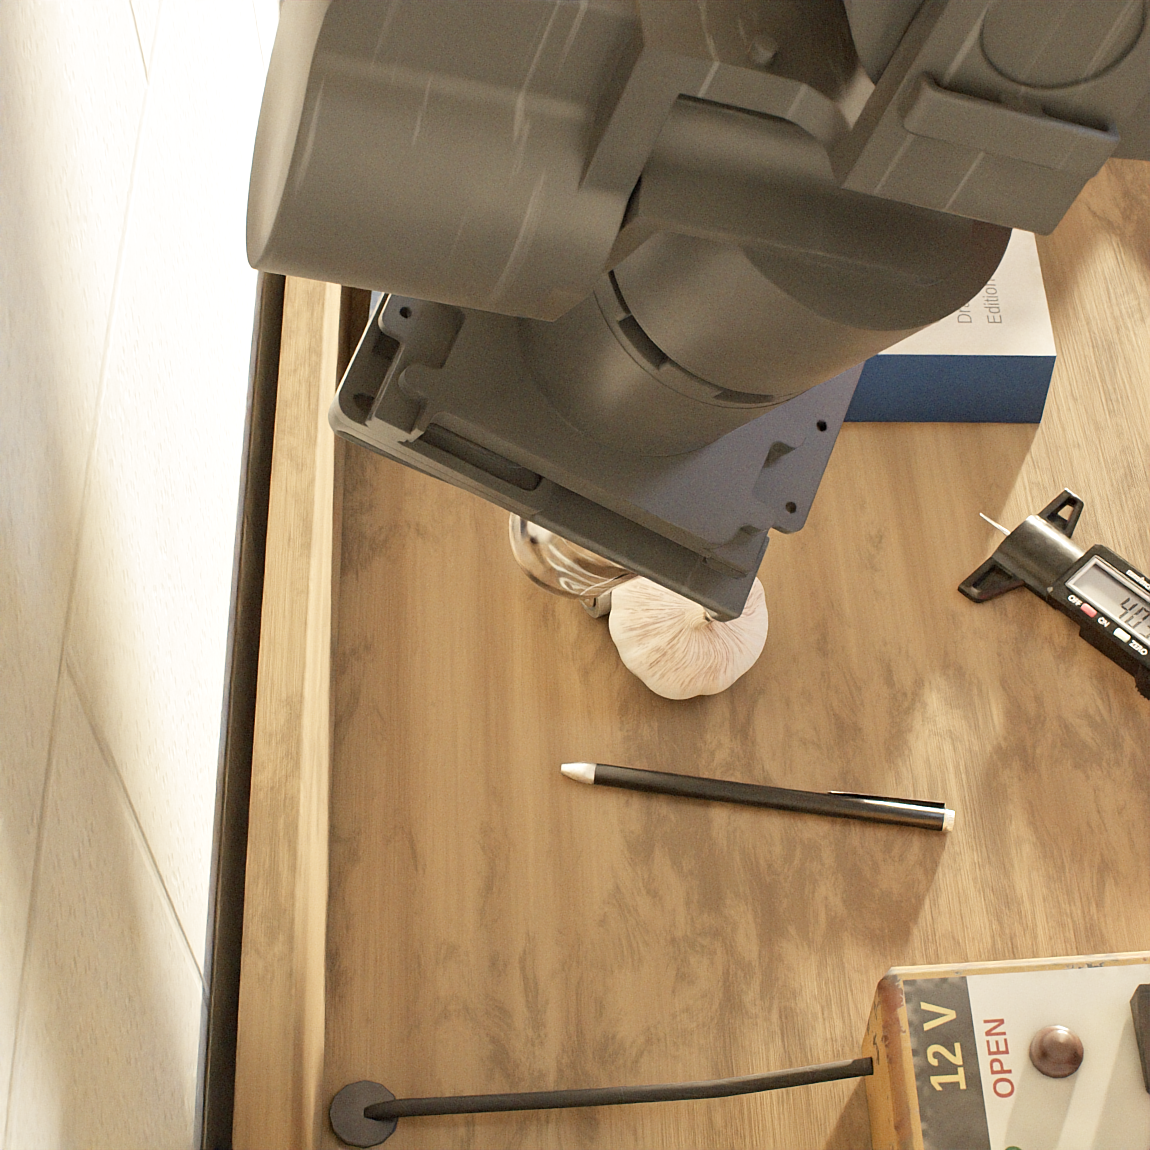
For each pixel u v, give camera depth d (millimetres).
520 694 765
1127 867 713
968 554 799
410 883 718
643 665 740
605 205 309
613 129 298
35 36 459
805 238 315
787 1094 667
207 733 656
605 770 735
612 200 309
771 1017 684
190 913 610
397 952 702
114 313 539
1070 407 843
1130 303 878
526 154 303
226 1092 653
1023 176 289
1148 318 873
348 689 768
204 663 656
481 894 715
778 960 697
